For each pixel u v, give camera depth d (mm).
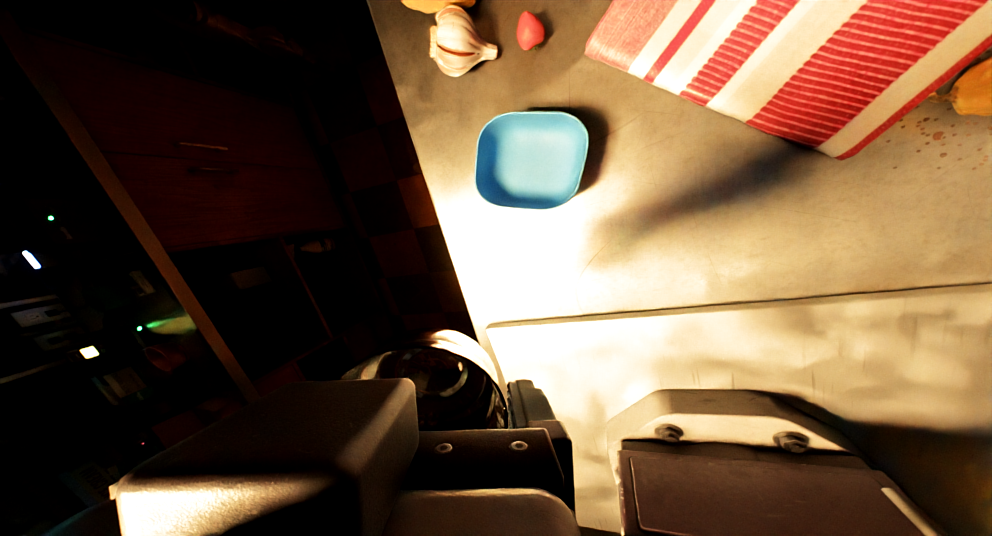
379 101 1387
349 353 1515
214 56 1207
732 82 234
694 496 258
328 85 1404
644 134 274
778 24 216
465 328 1766
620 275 332
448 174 346
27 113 722
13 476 3611
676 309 323
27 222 753
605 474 434
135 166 895
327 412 55
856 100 216
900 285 261
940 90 212
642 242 311
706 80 237
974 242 237
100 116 844
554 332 366
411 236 1626
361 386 67
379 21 304
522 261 361
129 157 886
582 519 490
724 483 262
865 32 204
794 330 284
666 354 333
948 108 214
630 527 248
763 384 313
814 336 281
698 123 259
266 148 1267
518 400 111
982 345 246
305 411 56
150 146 932
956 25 192
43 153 735
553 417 96
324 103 1474
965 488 293
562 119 263
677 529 236
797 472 258
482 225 358
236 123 1171
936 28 194
